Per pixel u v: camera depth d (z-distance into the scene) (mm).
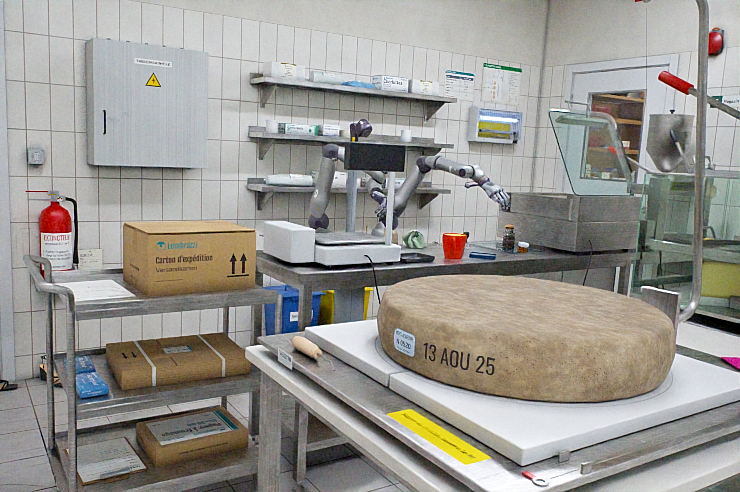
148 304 2089
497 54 5145
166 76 3605
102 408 2062
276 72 3967
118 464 2339
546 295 1417
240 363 2411
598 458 958
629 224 3453
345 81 4455
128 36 3670
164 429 2495
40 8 3419
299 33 4221
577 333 1115
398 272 2668
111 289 2276
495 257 3025
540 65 5414
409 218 4927
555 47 5310
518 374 1078
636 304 1373
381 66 4590
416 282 1488
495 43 5117
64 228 3486
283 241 2598
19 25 3380
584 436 986
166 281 2233
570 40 5180
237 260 2376
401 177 4829
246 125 4123
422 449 965
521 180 5499
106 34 3608
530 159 5518
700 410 1157
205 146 3782
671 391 1179
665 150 4103
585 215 3251
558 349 1071
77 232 3584
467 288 1449
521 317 1208
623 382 1098
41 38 3442
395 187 4573
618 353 1089
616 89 4843
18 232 3523
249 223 4235
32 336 3641
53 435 2508
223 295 2222
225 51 3979
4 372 3581
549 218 3382
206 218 4076
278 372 1358
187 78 3668
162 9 3746
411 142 4536
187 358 2362
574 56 5152
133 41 3688
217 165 4062
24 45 3406
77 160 3627
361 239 2690
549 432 973
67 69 3531
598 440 1007
